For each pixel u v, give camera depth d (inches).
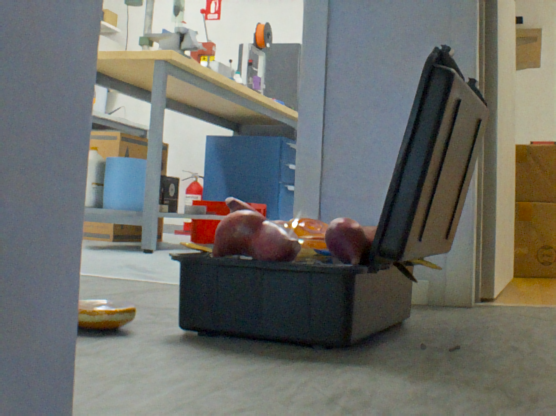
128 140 177.01
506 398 33.69
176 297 69.60
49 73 13.94
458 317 63.92
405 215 45.59
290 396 33.01
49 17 13.96
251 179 208.95
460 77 48.83
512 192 105.44
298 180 78.39
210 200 210.53
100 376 34.32
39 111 13.62
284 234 46.98
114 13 279.67
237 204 62.18
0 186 12.49
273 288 47.15
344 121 78.97
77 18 14.87
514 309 70.63
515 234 115.70
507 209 95.49
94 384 32.61
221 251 49.36
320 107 79.37
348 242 46.68
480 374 39.29
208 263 48.24
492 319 62.89
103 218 138.38
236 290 47.86
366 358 43.34
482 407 31.94
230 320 47.65
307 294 46.34
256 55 243.39
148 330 49.12
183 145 269.59
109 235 169.17
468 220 73.60
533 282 104.61
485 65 82.34
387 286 53.53
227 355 42.16
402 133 77.31
